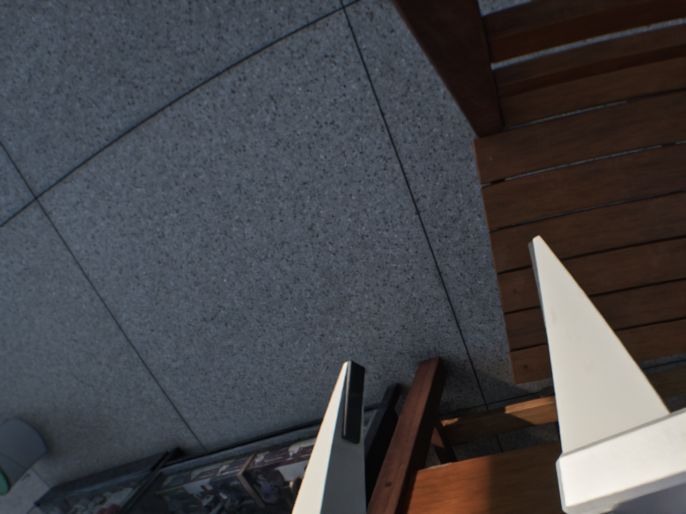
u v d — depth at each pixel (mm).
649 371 1181
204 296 1129
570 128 505
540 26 231
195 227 1015
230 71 805
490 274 1061
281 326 1174
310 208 984
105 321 1185
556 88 478
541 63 335
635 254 593
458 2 161
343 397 155
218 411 1361
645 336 666
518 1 716
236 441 1431
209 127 874
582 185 545
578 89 476
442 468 806
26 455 1567
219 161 920
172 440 1450
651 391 76
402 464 831
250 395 1317
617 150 515
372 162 918
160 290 1121
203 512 1386
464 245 1023
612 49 323
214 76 810
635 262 600
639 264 601
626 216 564
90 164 919
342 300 1123
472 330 1152
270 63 797
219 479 1232
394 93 830
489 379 1235
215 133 882
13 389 1363
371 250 1041
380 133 880
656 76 458
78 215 996
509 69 340
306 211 989
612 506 73
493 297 1095
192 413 1373
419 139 885
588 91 477
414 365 1224
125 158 912
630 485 69
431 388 1061
